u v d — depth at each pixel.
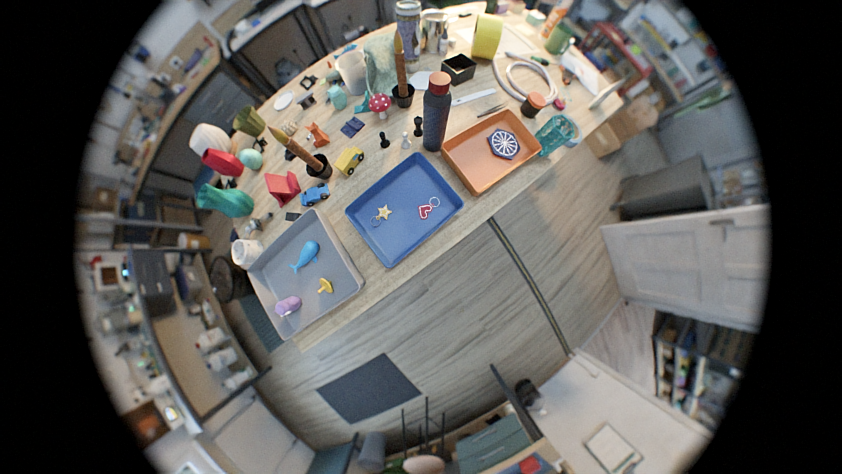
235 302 1.246
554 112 0.365
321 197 0.343
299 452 1.001
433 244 0.353
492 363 1.212
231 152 0.353
